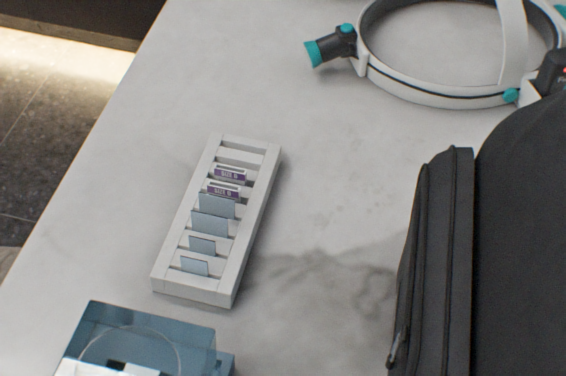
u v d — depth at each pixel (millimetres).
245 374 553
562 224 381
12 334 567
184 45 797
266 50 797
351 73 779
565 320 344
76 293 592
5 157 1964
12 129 2031
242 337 573
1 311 579
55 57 2232
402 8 856
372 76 765
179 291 587
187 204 629
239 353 564
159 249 623
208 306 590
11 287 593
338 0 861
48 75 2179
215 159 671
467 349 395
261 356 563
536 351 354
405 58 798
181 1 847
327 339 575
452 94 733
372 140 716
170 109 733
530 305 368
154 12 2044
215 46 798
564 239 372
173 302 591
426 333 410
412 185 681
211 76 767
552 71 696
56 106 2096
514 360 365
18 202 1869
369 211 659
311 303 595
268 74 772
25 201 1872
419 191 502
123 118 722
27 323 573
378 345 574
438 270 433
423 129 729
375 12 822
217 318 583
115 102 736
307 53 744
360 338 577
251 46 800
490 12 858
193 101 741
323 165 693
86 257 615
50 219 639
